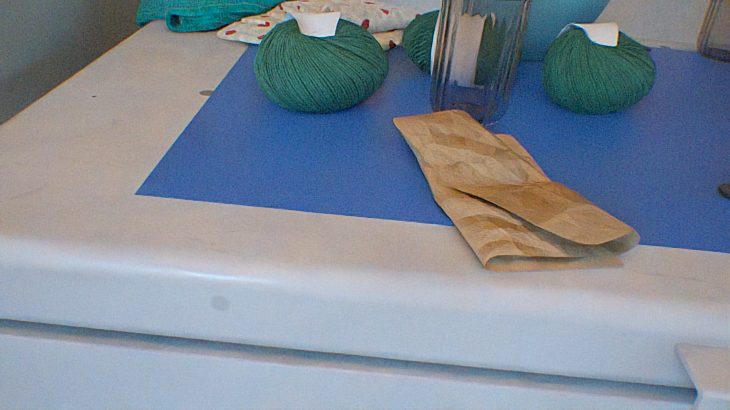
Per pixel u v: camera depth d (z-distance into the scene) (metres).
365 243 0.334
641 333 0.311
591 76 0.504
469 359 0.327
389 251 0.330
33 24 0.625
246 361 0.341
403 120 0.418
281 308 0.316
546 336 0.315
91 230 0.324
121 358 0.346
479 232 0.333
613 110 0.530
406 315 0.314
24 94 0.622
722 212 0.398
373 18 0.634
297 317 0.318
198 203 0.356
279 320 0.320
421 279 0.313
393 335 0.321
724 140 0.509
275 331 0.324
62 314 0.326
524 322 0.312
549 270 0.326
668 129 0.520
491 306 0.310
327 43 0.464
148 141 0.421
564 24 0.614
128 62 0.557
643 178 0.433
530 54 0.652
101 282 0.314
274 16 0.663
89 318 0.327
